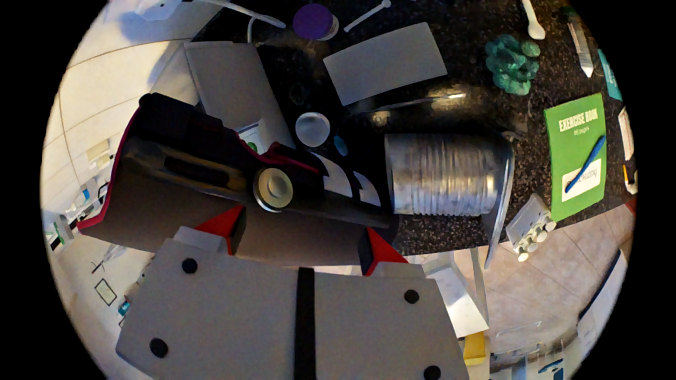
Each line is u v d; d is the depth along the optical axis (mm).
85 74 93
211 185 121
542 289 1240
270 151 171
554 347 1593
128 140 81
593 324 690
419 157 216
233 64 233
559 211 235
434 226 347
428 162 209
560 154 200
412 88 257
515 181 259
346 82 268
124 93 235
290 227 176
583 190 196
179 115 113
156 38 173
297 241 186
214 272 62
